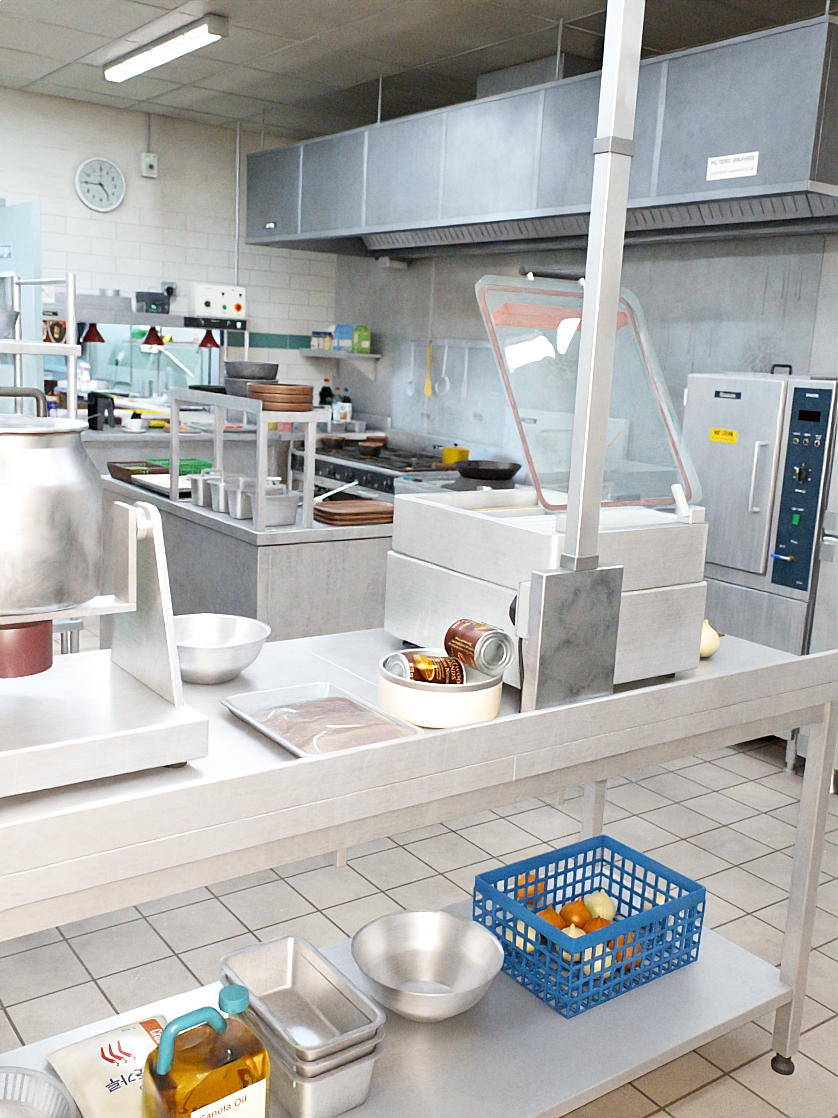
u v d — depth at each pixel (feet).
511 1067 6.468
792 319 15.142
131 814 4.153
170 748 4.824
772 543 12.807
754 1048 7.842
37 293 18.007
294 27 15.068
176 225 22.261
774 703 6.508
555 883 8.108
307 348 24.543
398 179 16.774
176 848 4.295
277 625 11.331
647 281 17.205
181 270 22.495
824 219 14.166
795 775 13.046
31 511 4.487
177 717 4.885
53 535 4.567
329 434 22.400
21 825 3.907
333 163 18.232
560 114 13.856
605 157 5.032
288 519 11.486
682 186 12.371
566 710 5.462
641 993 7.283
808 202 14.045
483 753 5.180
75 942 8.727
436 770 5.024
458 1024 6.846
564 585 5.357
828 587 11.984
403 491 18.569
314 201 18.808
